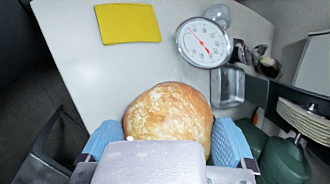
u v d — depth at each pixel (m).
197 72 0.140
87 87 0.132
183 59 0.124
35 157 0.316
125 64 0.122
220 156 0.078
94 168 0.069
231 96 0.172
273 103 0.099
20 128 0.826
